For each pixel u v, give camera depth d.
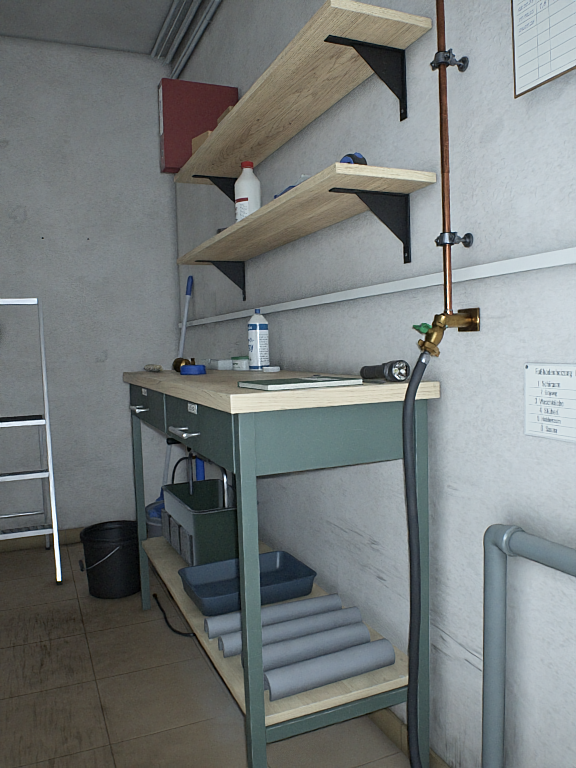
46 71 2.962
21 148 2.938
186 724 1.570
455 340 1.197
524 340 1.029
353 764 1.396
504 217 1.055
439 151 1.207
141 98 3.152
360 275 1.521
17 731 1.544
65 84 3.001
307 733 1.519
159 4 2.675
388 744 1.464
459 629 1.231
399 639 1.442
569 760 0.974
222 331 2.603
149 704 1.664
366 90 1.443
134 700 1.685
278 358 2.045
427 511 1.271
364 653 1.310
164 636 2.069
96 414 3.145
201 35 2.672
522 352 1.035
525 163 1.002
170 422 1.620
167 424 1.657
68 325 3.069
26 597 2.420
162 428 1.723
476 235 1.124
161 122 2.180
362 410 1.204
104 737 1.519
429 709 1.340
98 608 2.306
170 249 3.254
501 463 1.096
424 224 1.268
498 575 1.061
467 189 1.139
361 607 1.607
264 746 1.149
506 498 1.089
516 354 1.048
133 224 3.171
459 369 1.191
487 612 1.075
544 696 1.022
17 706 1.658
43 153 2.979
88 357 3.116
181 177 2.236
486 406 1.126
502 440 1.091
